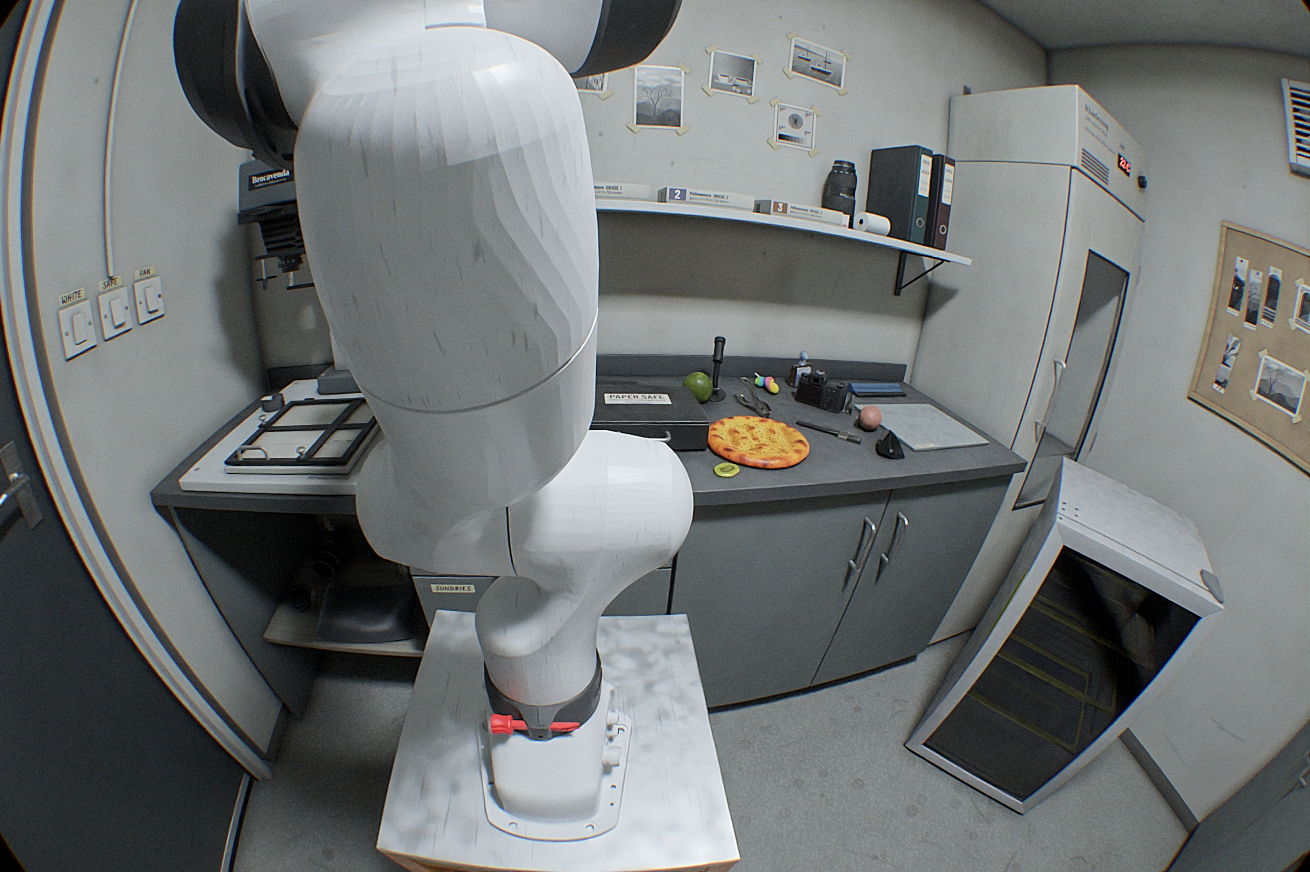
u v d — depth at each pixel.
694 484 0.796
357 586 1.105
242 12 0.061
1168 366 0.872
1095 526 0.669
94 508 0.394
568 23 0.125
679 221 1.141
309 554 1.185
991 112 0.925
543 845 0.338
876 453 0.952
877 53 0.986
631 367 1.275
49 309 0.261
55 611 0.261
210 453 0.667
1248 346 0.551
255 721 0.757
